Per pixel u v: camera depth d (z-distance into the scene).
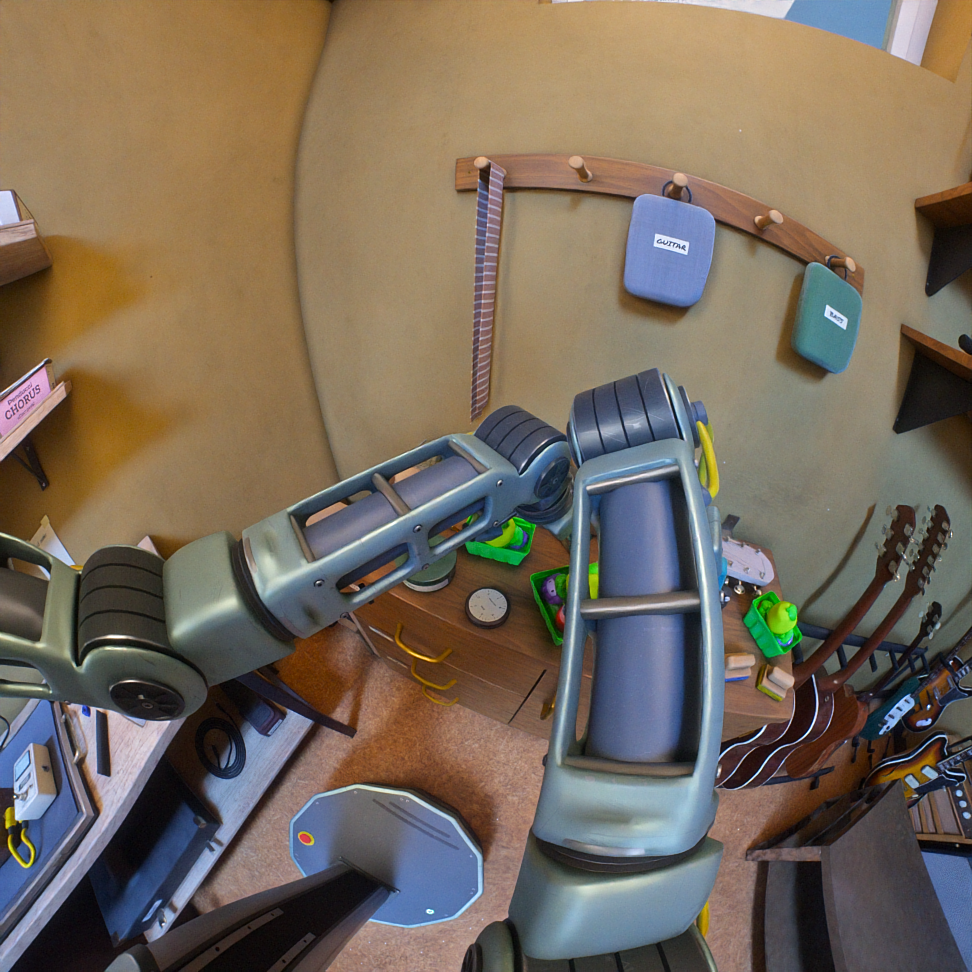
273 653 0.139
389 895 0.260
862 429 0.338
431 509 0.177
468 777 0.763
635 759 0.073
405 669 0.828
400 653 0.718
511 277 0.506
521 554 0.487
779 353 0.378
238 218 0.410
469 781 0.752
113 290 0.203
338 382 0.840
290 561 0.140
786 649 0.340
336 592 0.156
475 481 0.193
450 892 0.307
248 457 0.741
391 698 0.955
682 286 0.351
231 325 0.556
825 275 0.215
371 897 0.210
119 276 0.199
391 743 0.828
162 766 0.269
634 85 0.165
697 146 0.221
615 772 0.072
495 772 0.781
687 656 0.091
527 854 0.066
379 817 0.478
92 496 0.303
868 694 0.352
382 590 0.185
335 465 1.096
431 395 0.740
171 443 0.506
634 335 0.485
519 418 0.238
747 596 0.474
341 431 0.965
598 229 0.398
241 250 0.475
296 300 0.702
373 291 0.624
